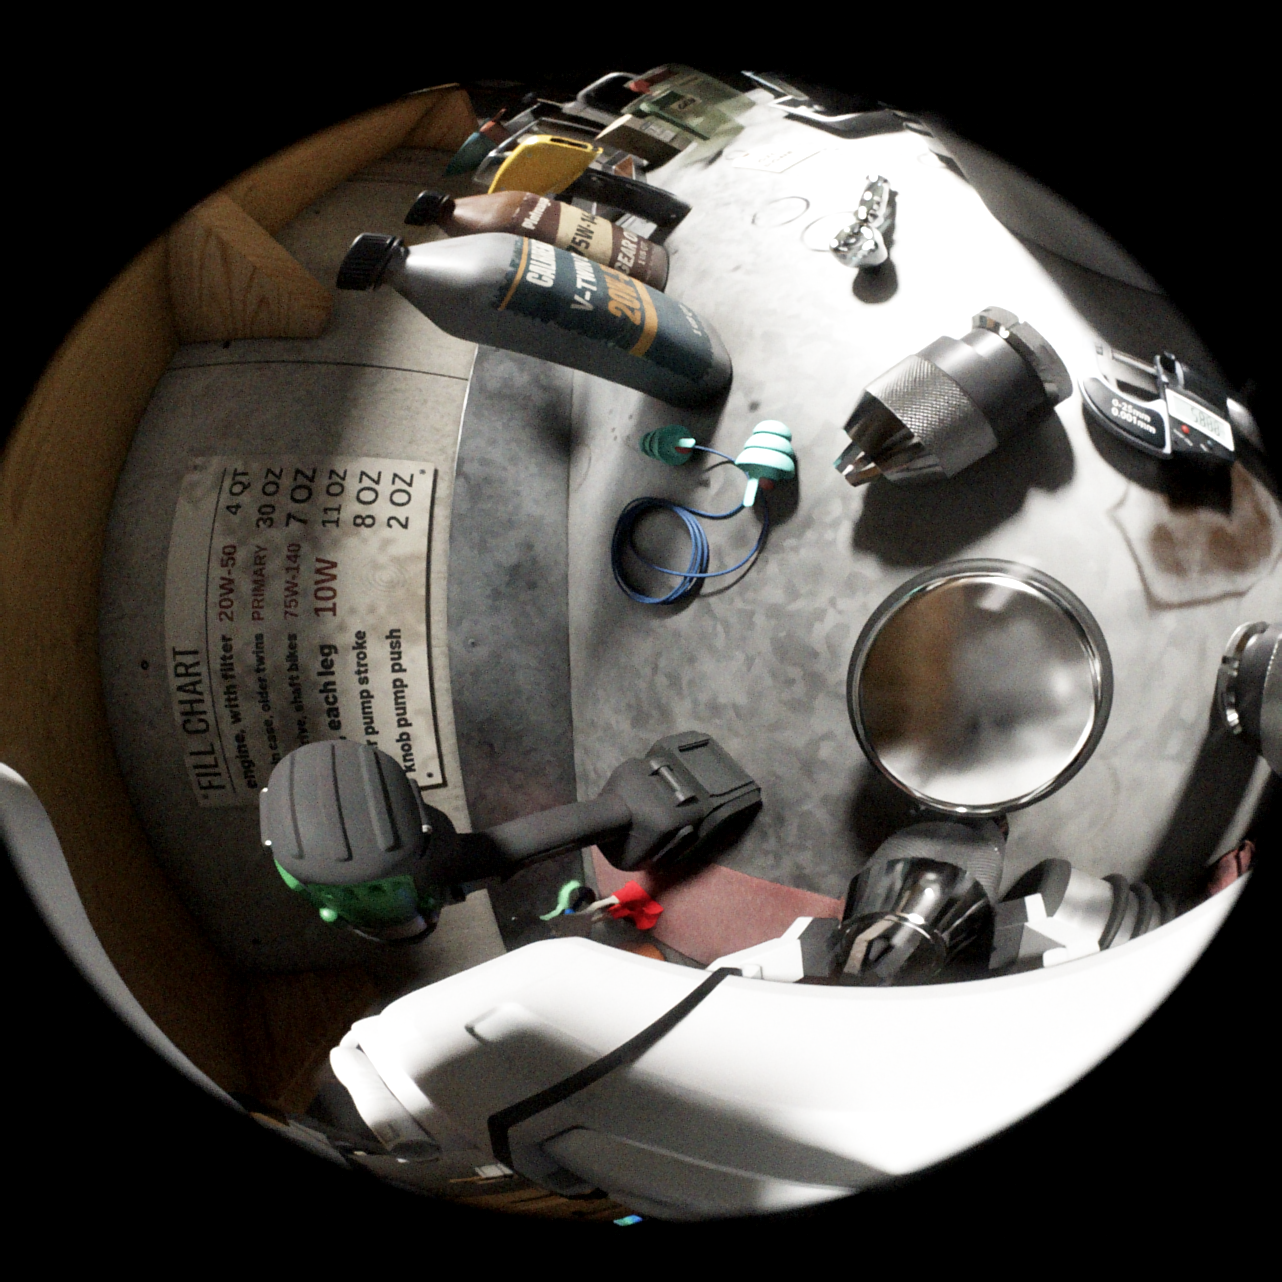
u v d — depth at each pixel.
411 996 0.056
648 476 0.273
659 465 0.263
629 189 0.156
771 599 0.205
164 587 0.155
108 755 0.104
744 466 0.193
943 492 0.129
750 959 0.078
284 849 0.067
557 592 0.359
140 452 0.113
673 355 0.176
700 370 0.191
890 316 0.119
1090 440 0.069
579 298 0.132
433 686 0.299
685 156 0.155
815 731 0.188
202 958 0.096
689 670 0.254
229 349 0.137
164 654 0.157
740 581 0.220
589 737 0.352
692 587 0.242
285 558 0.217
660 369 0.186
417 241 0.205
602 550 0.321
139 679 0.141
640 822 0.181
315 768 0.088
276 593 0.215
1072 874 0.061
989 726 0.067
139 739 0.136
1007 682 0.064
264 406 0.182
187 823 0.154
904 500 0.144
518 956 0.084
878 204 0.068
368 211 0.141
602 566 0.322
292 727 0.224
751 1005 0.050
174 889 0.122
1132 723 0.068
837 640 0.177
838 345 0.148
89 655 0.098
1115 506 0.068
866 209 0.073
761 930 0.203
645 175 0.215
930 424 0.094
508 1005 0.058
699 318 0.193
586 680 0.349
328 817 0.076
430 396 0.272
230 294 0.080
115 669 0.124
